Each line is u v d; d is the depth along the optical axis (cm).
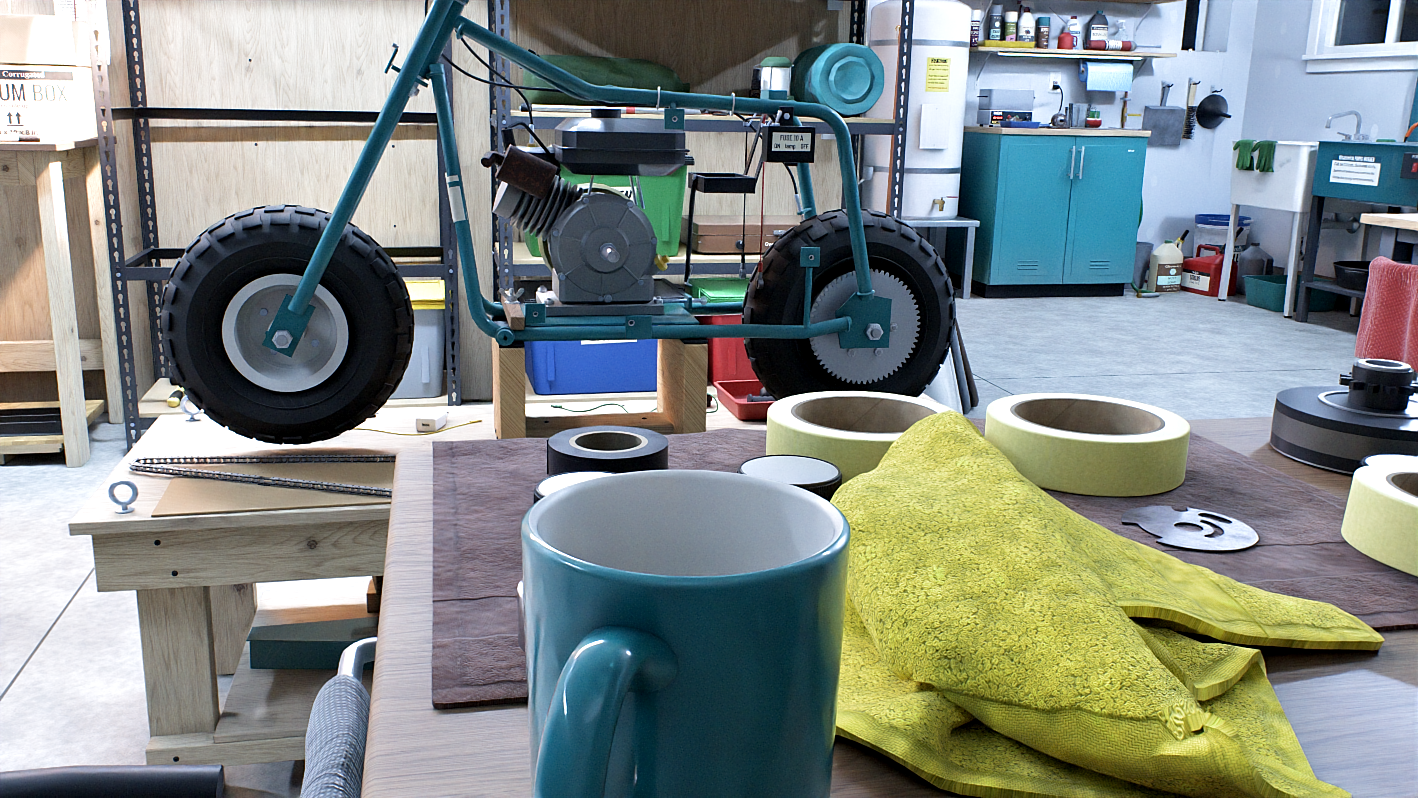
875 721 35.9
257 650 185.6
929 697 36.7
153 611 164.3
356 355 178.0
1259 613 44.3
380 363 178.2
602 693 23.4
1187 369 476.0
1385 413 67.4
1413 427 65.0
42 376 368.7
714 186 184.2
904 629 38.0
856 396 68.2
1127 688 33.9
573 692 23.5
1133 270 652.2
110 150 312.9
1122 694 33.8
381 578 204.4
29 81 318.5
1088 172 632.8
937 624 37.5
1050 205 632.6
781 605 26.1
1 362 358.0
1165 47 690.1
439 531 54.1
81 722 192.4
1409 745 38.0
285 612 206.5
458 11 173.9
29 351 359.0
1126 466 60.2
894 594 39.2
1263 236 696.8
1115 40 662.0
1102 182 635.8
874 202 632.6
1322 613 45.4
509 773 35.3
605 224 183.9
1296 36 665.4
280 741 168.6
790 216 392.5
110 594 241.4
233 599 206.2
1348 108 629.2
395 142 374.6
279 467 177.0
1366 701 40.8
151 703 167.2
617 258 176.3
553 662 27.2
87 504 160.6
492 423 205.0
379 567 165.7
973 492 43.1
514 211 184.3
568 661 24.2
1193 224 720.7
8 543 267.2
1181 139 705.9
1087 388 439.6
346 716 52.7
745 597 25.6
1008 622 37.0
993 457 45.2
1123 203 641.3
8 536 271.3
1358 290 561.4
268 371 178.4
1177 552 53.2
